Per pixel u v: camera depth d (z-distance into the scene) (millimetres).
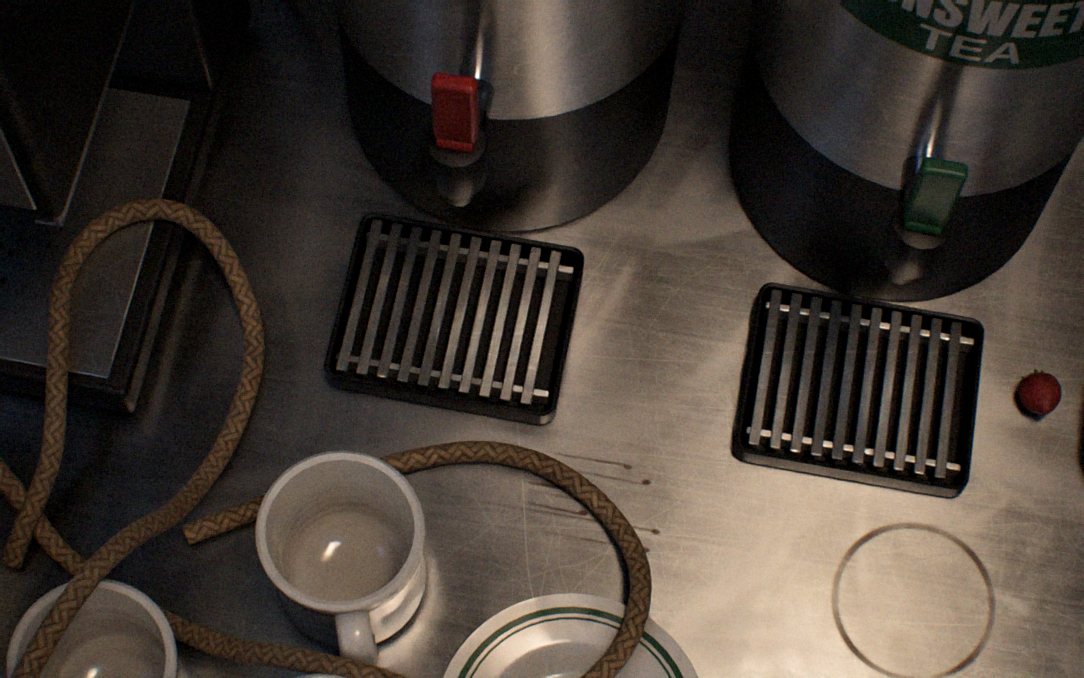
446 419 1096
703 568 1063
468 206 1117
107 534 1065
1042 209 1113
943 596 1059
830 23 921
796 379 1106
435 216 1147
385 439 1090
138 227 1094
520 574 1060
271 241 1139
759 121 1065
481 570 1061
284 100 1177
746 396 1085
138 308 1076
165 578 1056
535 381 1086
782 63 992
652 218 1149
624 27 972
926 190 912
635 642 1018
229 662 1037
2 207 885
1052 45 875
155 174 1107
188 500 1036
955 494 1074
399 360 1107
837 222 1064
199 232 1096
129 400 1065
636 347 1116
